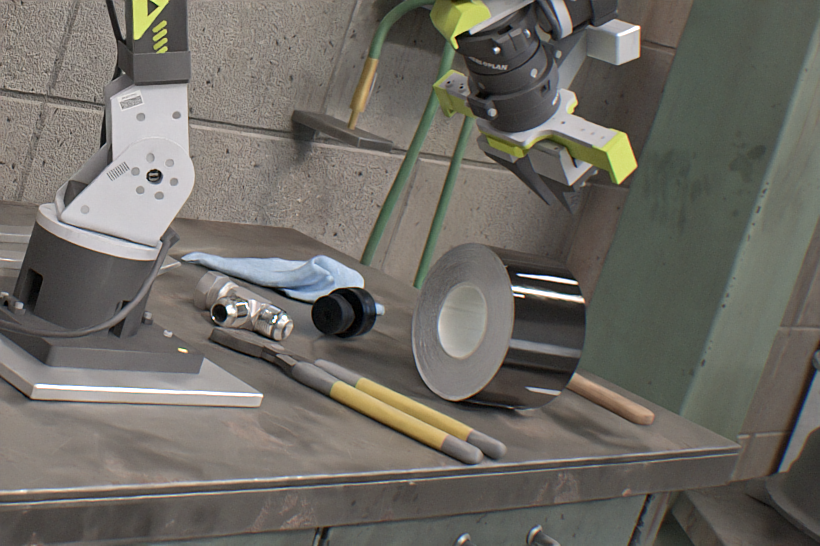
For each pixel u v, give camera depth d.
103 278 1.279
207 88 1.910
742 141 2.157
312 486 1.205
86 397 1.215
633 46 1.340
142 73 1.270
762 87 2.147
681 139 2.218
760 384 3.008
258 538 1.243
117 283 1.283
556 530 1.516
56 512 1.049
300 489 1.197
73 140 1.809
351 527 1.312
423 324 1.539
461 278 1.508
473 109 1.337
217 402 1.291
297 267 1.823
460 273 1.511
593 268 2.524
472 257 1.501
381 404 1.372
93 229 1.289
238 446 1.218
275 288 1.722
